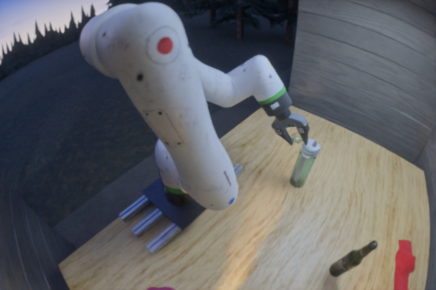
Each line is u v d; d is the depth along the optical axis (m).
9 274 0.286
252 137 1.053
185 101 0.246
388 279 0.390
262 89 0.569
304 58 1.399
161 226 0.661
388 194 0.691
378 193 0.706
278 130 0.702
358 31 0.974
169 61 0.200
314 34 1.229
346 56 1.149
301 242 0.592
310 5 1.101
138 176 1.974
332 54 1.220
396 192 0.690
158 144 0.590
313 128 1.116
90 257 0.531
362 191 0.730
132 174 1.994
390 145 1.197
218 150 0.370
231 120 2.753
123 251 0.570
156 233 0.638
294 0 6.444
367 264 0.469
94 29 0.206
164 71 0.204
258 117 1.207
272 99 0.578
